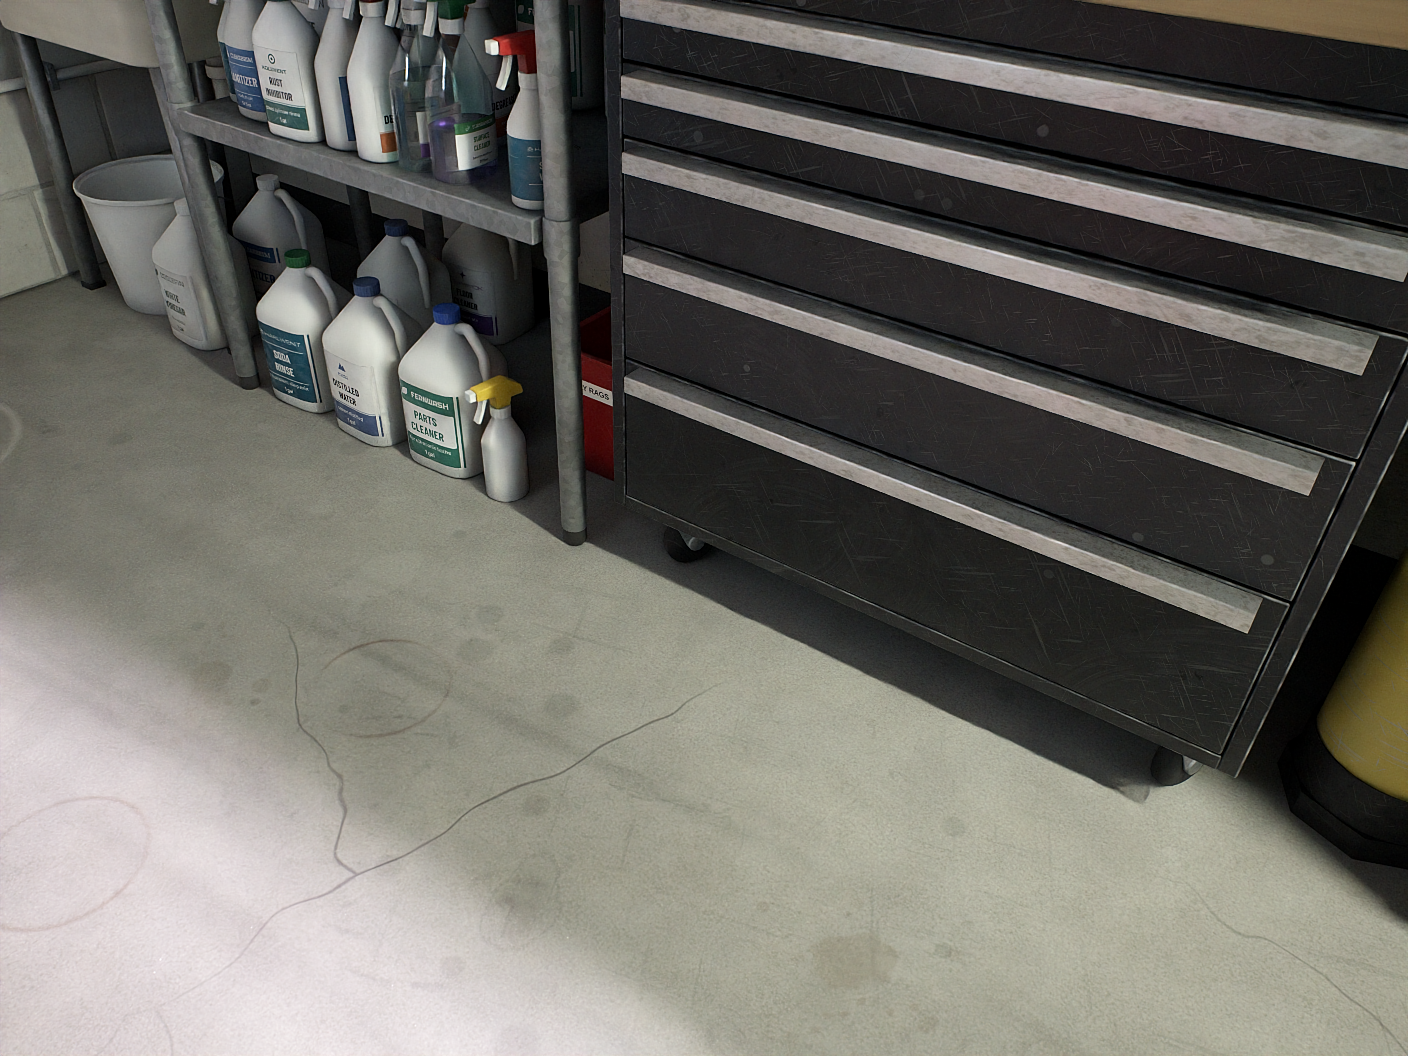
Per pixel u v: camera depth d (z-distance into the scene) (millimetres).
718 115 1166
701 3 1131
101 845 1265
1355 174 887
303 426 2008
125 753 1376
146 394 2083
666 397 1412
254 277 2315
